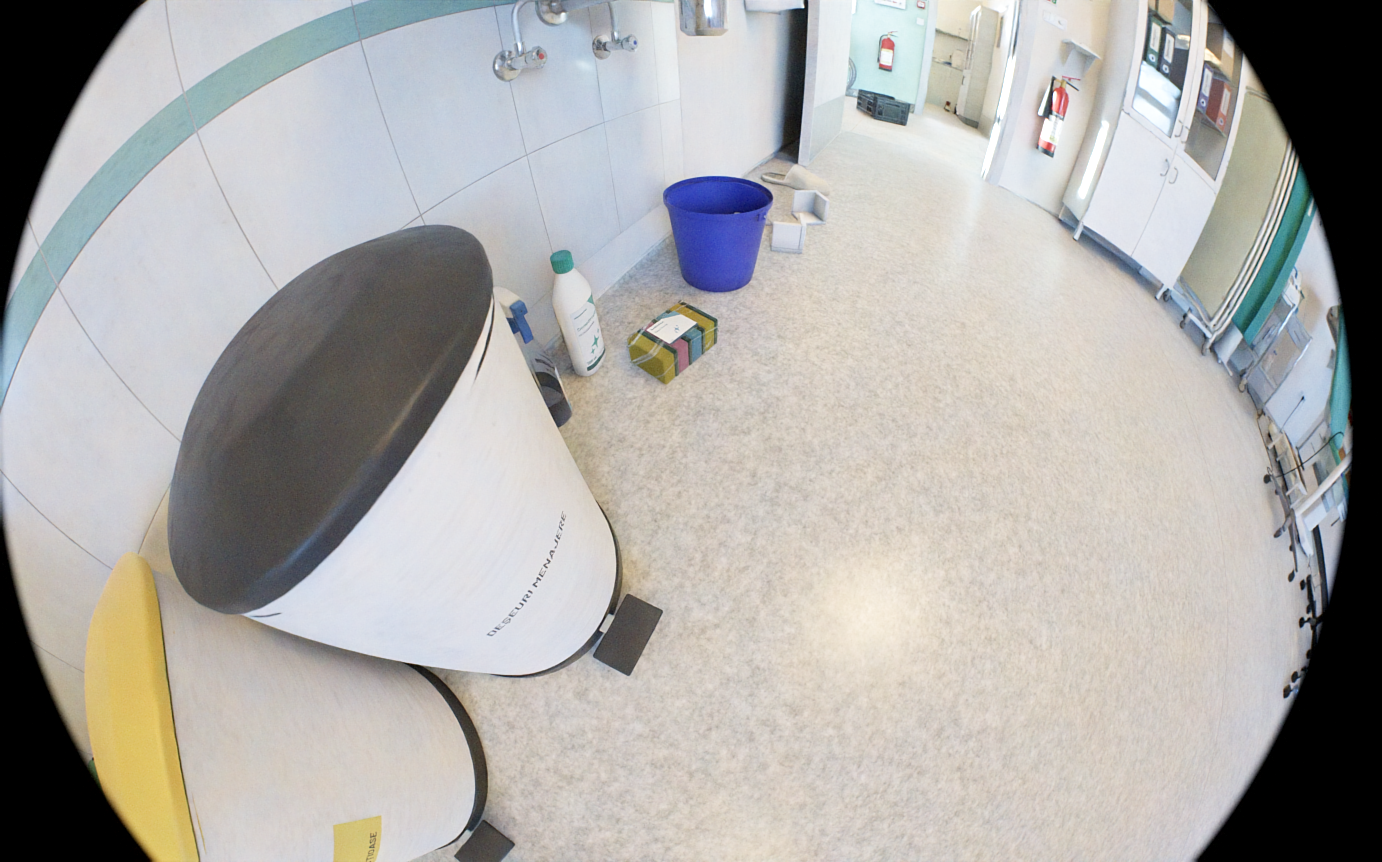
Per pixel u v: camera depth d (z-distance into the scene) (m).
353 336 0.129
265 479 0.095
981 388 0.633
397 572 0.140
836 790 0.301
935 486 0.526
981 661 0.361
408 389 0.127
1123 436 0.525
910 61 2.529
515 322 0.455
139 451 0.120
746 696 0.389
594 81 0.502
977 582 0.429
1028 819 0.184
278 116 0.157
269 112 0.145
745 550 0.499
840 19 1.039
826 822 0.276
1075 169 1.059
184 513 0.082
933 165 1.569
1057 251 1.058
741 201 0.791
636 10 0.464
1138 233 0.832
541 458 0.249
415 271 0.163
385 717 0.237
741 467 0.573
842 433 0.596
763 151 1.326
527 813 0.297
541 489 0.247
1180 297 0.834
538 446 0.245
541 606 0.276
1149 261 0.858
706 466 0.578
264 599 0.085
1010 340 0.715
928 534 0.483
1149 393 0.589
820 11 0.802
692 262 0.770
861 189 1.220
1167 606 0.277
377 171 0.299
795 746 0.344
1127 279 1.019
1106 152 0.728
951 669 0.366
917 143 1.897
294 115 0.173
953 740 0.306
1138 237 0.844
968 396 0.624
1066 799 0.173
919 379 0.654
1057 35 0.564
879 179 1.312
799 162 1.348
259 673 0.133
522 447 0.219
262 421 0.101
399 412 0.122
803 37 1.190
